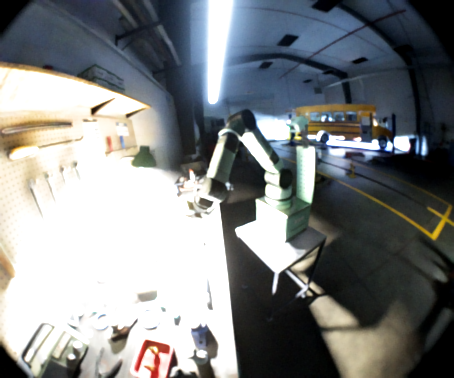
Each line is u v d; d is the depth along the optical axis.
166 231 0.837
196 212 0.546
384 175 3.009
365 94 7.333
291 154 7.219
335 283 1.074
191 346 0.307
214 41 3.270
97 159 0.818
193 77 8.737
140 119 1.563
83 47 0.494
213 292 0.512
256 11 3.552
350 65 6.927
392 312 0.462
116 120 1.050
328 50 6.068
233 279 1.462
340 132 7.431
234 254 1.825
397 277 0.720
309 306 0.962
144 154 0.739
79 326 0.287
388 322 0.412
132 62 1.266
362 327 0.540
